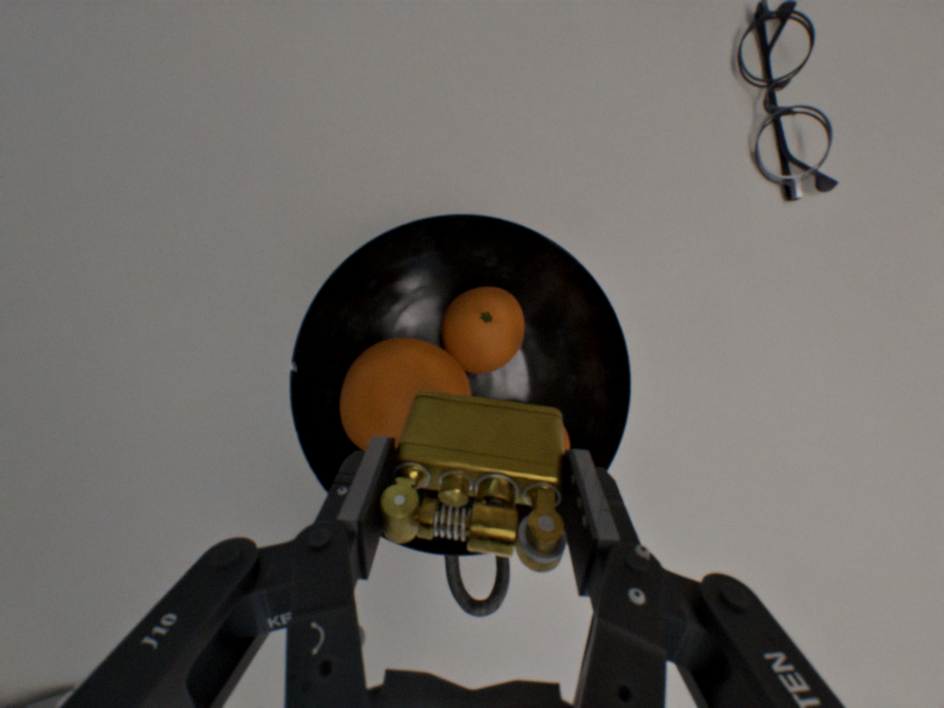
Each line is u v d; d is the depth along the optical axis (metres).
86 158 0.273
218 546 0.090
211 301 0.274
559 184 0.286
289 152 0.279
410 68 0.283
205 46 0.278
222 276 0.275
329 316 0.232
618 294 0.286
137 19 0.276
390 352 0.199
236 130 0.278
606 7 0.290
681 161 0.290
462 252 0.244
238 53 0.279
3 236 0.270
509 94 0.286
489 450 0.130
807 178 0.294
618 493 0.118
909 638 0.289
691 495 0.285
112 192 0.273
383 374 0.192
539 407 0.147
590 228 0.286
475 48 0.286
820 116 0.295
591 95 0.288
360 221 0.280
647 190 0.289
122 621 0.267
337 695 0.062
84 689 0.065
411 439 0.132
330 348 0.238
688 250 0.289
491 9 0.287
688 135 0.291
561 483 0.123
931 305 0.295
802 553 0.287
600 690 0.064
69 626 0.266
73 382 0.269
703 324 0.288
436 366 0.199
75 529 0.268
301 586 0.082
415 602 0.276
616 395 0.233
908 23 0.300
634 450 0.284
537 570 0.114
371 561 0.111
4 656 0.264
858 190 0.295
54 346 0.270
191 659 0.073
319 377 0.234
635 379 0.285
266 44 0.280
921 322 0.295
